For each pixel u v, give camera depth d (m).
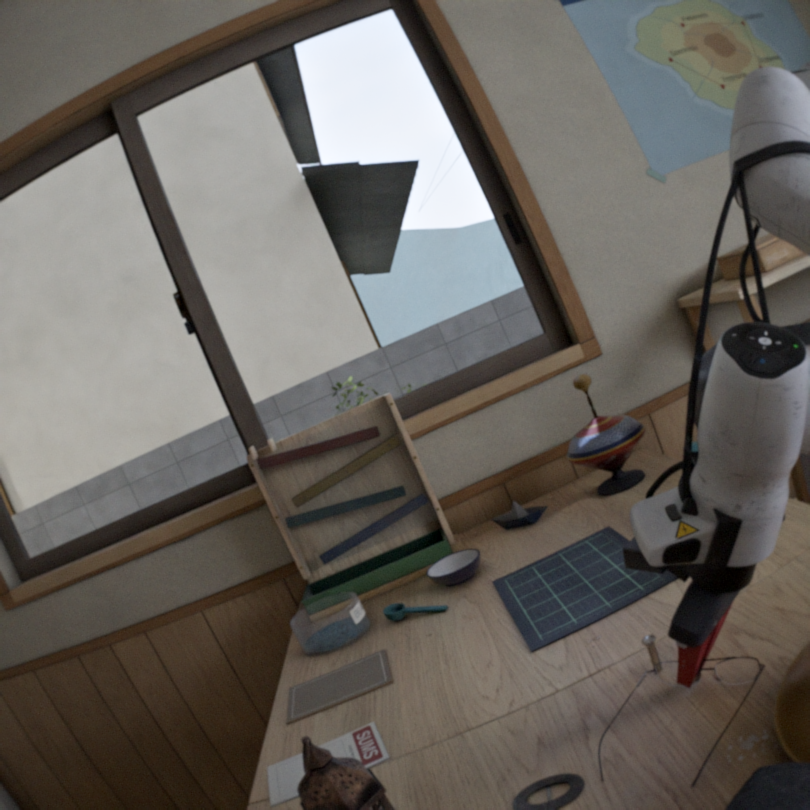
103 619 1.486
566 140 1.478
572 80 1.471
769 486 0.473
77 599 1.480
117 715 1.497
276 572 1.493
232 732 1.514
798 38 1.491
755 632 0.646
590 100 1.476
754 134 0.582
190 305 1.490
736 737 0.501
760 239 1.390
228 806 1.526
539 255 1.504
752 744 0.477
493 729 0.713
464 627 1.023
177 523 1.473
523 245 1.520
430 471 1.505
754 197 0.593
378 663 1.010
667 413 1.522
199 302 1.491
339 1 1.467
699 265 1.510
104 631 1.488
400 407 1.527
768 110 0.576
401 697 0.879
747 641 0.639
